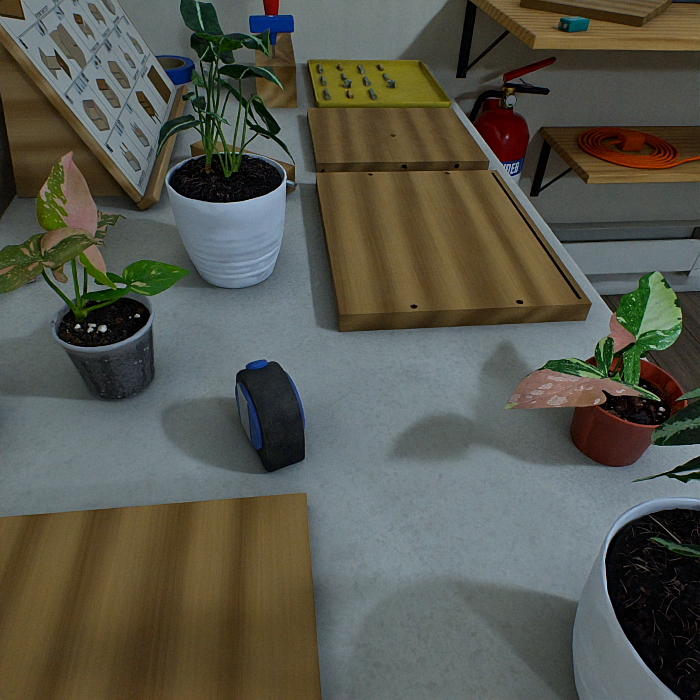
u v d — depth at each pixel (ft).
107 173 2.466
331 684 1.108
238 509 1.326
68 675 1.053
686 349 5.735
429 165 2.840
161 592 1.175
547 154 5.220
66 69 2.276
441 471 1.495
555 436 1.600
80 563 1.214
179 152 2.912
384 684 1.112
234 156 1.861
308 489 1.437
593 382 1.387
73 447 1.505
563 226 5.685
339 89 3.708
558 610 1.234
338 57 4.488
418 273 2.050
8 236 2.257
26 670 1.057
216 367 1.752
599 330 1.964
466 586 1.266
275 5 3.456
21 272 1.286
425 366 1.793
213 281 2.038
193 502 1.335
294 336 1.876
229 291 2.045
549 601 1.248
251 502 1.342
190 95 1.850
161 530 1.279
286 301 2.015
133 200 2.409
